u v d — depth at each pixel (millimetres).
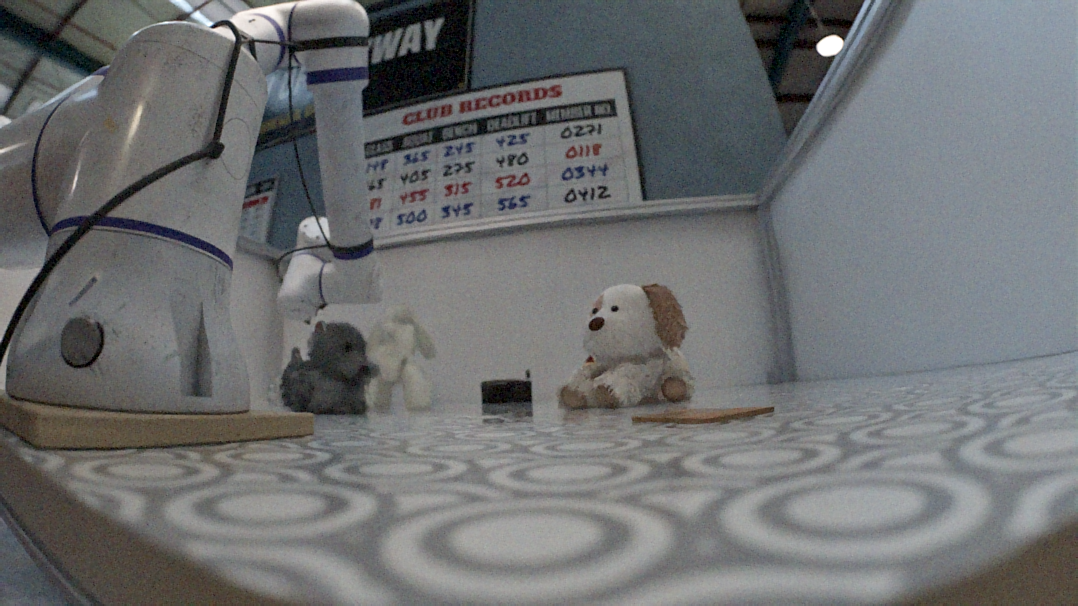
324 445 240
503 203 1548
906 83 510
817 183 929
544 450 224
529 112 1610
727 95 1498
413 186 1632
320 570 62
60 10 2708
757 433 214
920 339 578
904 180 580
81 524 62
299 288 880
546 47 1678
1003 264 370
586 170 1519
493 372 1382
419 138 1676
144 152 188
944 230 493
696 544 73
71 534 62
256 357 1434
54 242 155
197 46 214
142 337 173
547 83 1625
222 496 99
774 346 1249
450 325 1437
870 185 695
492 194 1563
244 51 253
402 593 57
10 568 612
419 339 1045
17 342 132
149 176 167
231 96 246
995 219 376
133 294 178
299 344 1531
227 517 82
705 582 56
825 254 937
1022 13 226
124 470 102
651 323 689
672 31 1597
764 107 1463
